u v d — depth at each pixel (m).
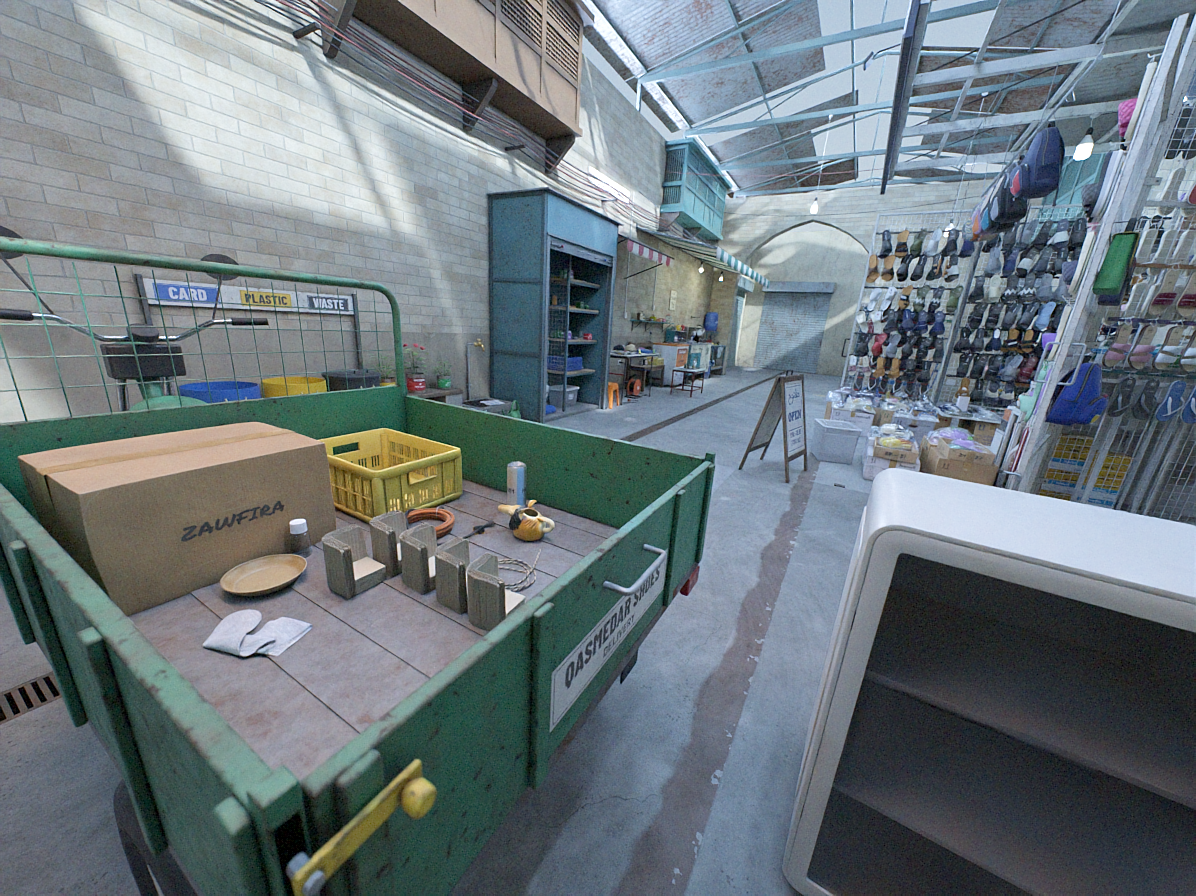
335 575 0.895
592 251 5.015
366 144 3.338
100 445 0.942
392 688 0.696
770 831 1.038
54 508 0.797
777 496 3.192
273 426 1.172
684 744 1.240
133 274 2.418
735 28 5.870
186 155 2.507
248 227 2.815
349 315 3.475
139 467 0.838
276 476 0.984
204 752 0.314
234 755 0.314
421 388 3.907
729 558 2.273
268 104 2.783
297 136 2.948
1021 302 5.005
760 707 1.380
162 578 0.841
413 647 0.784
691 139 7.289
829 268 13.266
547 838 0.993
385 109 3.409
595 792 1.097
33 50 2.010
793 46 5.514
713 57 6.367
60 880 0.866
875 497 0.859
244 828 0.272
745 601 1.919
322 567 1.002
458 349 4.493
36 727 1.162
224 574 0.931
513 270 4.489
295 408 1.338
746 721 1.327
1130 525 0.739
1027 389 6.664
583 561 0.599
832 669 0.814
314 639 0.786
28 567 0.551
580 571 0.575
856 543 0.985
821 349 13.838
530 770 0.550
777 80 7.092
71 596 0.464
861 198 9.337
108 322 2.372
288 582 0.906
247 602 0.870
